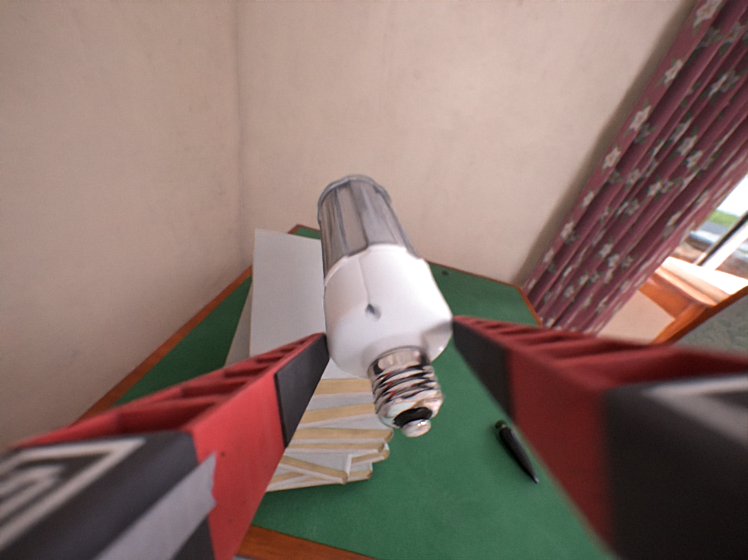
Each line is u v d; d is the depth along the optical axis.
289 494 0.309
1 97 0.394
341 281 0.124
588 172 0.877
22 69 0.407
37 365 0.536
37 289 0.501
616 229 0.854
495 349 0.073
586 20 0.707
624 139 0.739
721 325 0.678
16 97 0.409
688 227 0.837
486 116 0.838
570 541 0.336
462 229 1.024
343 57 0.813
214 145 0.850
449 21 0.742
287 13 0.779
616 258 0.882
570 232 0.910
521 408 0.064
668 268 1.445
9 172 0.424
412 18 0.749
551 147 0.856
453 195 0.967
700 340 0.699
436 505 0.334
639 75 0.746
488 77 0.791
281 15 0.783
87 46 0.475
